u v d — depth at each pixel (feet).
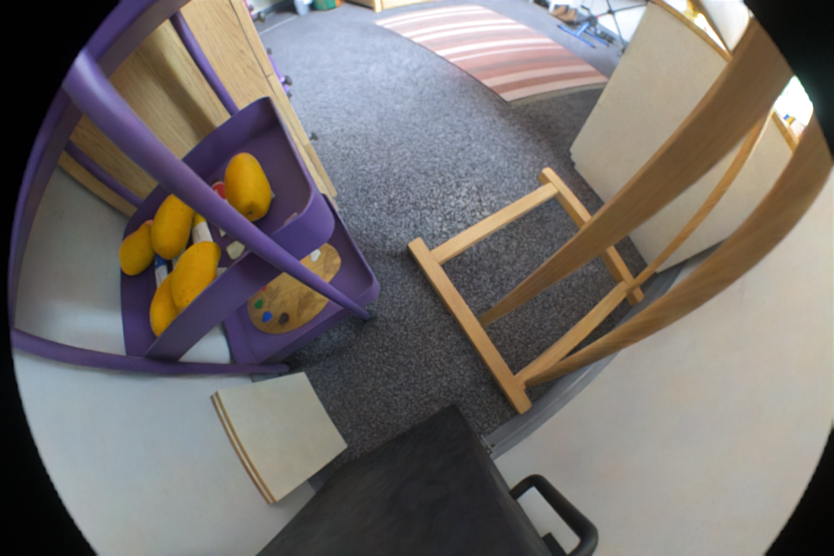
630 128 1.685
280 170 1.089
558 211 2.594
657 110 1.295
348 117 2.959
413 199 2.606
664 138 1.410
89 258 0.510
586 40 4.060
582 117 3.023
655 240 2.137
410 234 2.522
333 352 2.250
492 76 3.176
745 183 0.825
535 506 0.922
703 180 1.249
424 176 2.673
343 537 0.663
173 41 0.356
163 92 0.556
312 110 3.032
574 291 2.365
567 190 2.481
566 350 2.104
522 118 2.958
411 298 2.372
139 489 0.345
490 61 3.316
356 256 2.056
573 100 3.123
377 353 2.241
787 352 0.269
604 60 3.751
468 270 2.433
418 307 2.339
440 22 3.839
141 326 0.807
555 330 2.282
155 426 0.669
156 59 0.357
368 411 2.130
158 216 0.740
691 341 1.065
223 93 0.790
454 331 2.289
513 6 4.537
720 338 0.813
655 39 0.795
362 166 2.724
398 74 3.217
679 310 0.410
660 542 0.295
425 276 2.406
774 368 0.319
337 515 0.896
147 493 0.375
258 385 1.586
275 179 1.076
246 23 0.590
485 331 2.286
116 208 0.752
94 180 0.467
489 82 3.125
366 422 2.095
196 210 0.412
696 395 0.720
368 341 2.270
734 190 0.970
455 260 2.450
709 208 0.972
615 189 2.322
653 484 0.546
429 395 2.156
